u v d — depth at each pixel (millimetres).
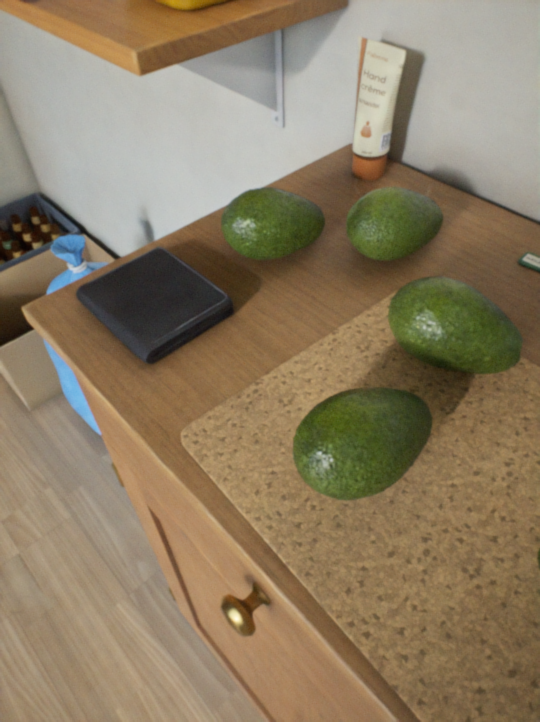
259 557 331
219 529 348
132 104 1080
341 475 310
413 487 356
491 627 298
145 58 480
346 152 667
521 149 542
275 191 493
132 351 439
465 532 335
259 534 341
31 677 1065
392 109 562
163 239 557
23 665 1080
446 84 566
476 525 337
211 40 513
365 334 452
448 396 406
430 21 545
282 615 409
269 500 354
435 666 286
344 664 291
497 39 506
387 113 563
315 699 484
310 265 520
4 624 1133
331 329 461
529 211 570
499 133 551
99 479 1357
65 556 1227
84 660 1082
